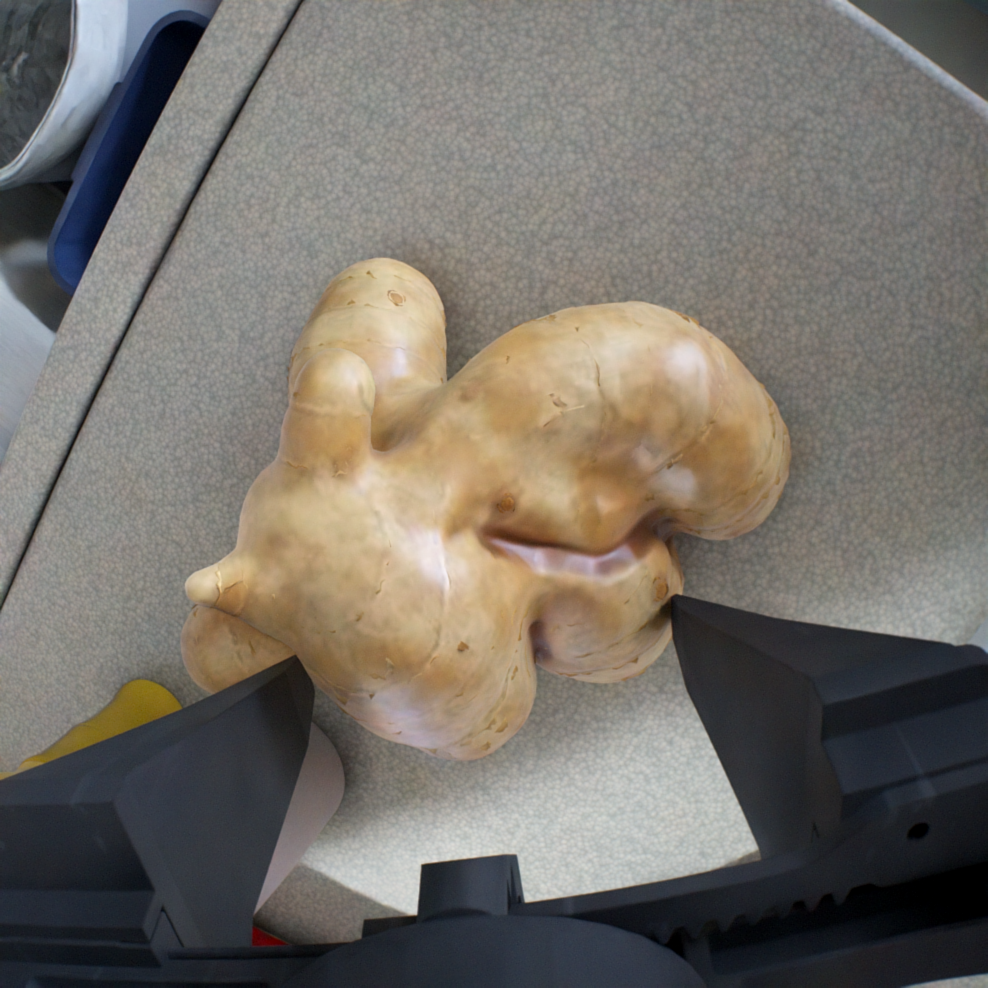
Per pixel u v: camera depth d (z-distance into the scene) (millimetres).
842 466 193
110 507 277
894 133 170
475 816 252
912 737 101
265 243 238
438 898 96
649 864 234
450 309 223
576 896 106
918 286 176
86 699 301
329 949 122
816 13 170
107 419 270
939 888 100
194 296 249
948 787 92
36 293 1007
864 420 188
